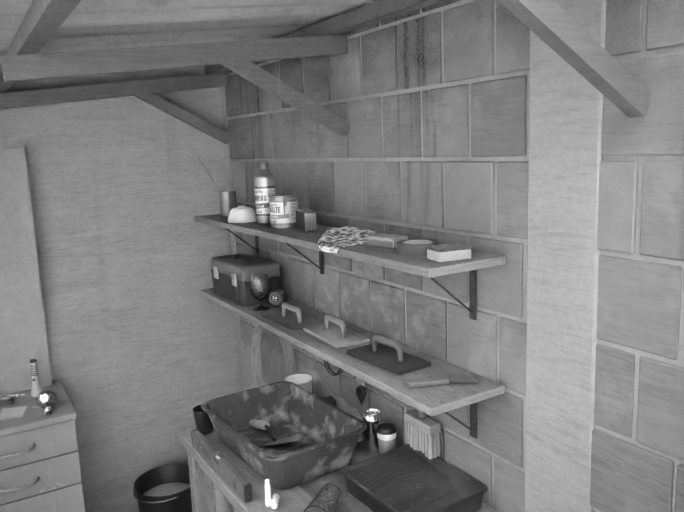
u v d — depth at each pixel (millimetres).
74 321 2863
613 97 1200
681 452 1258
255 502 1816
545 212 1474
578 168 1382
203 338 3197
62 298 2826
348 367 1835
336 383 2442
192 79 2930
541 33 1084
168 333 3099
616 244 1328
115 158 2872
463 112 1673
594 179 1351
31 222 2663
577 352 1442
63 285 2821
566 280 1445
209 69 2982
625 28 1257
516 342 1609
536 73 1449
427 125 1804
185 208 3068
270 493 1793
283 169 2623
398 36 1866
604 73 1147
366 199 2128
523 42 1476
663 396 1277
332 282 2377
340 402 2424
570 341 1455
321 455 1904
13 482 2396
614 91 1177
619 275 1334
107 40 1950
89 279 2876
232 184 3113
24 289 2679
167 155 2991
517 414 1636
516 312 1593
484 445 1758
